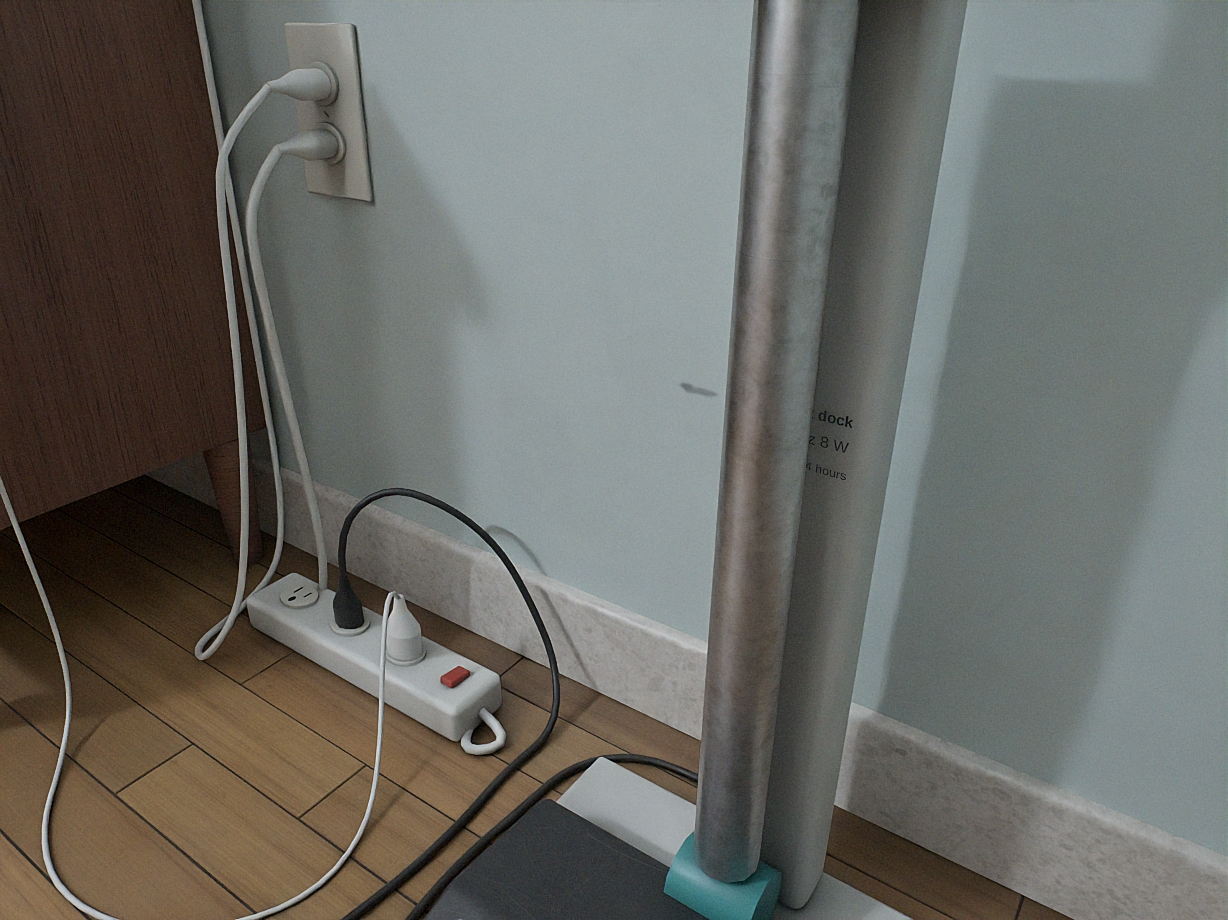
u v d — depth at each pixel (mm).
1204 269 368
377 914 510
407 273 646
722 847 433
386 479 753
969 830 527
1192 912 464
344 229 668
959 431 452
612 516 615
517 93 533
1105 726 464
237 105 688
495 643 733
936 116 311
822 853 484
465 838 557
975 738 512
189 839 556
